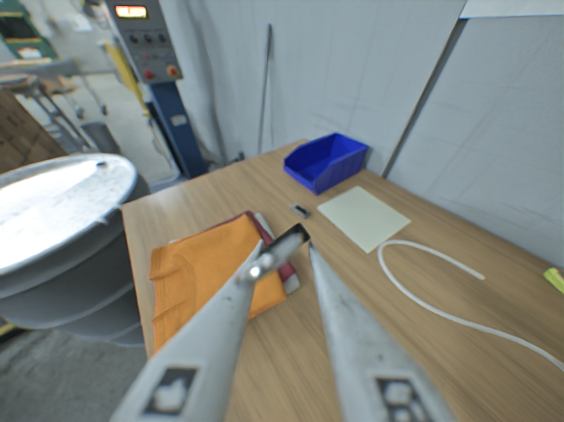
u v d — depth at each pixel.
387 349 0.073
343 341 0.077
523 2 0.298
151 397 0.058
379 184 0.594
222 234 0.417
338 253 0.418
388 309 0.335
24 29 5.807
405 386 0.061
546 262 0.395
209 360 0.069
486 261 0.398
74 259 0.531
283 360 0.286
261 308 0.303
